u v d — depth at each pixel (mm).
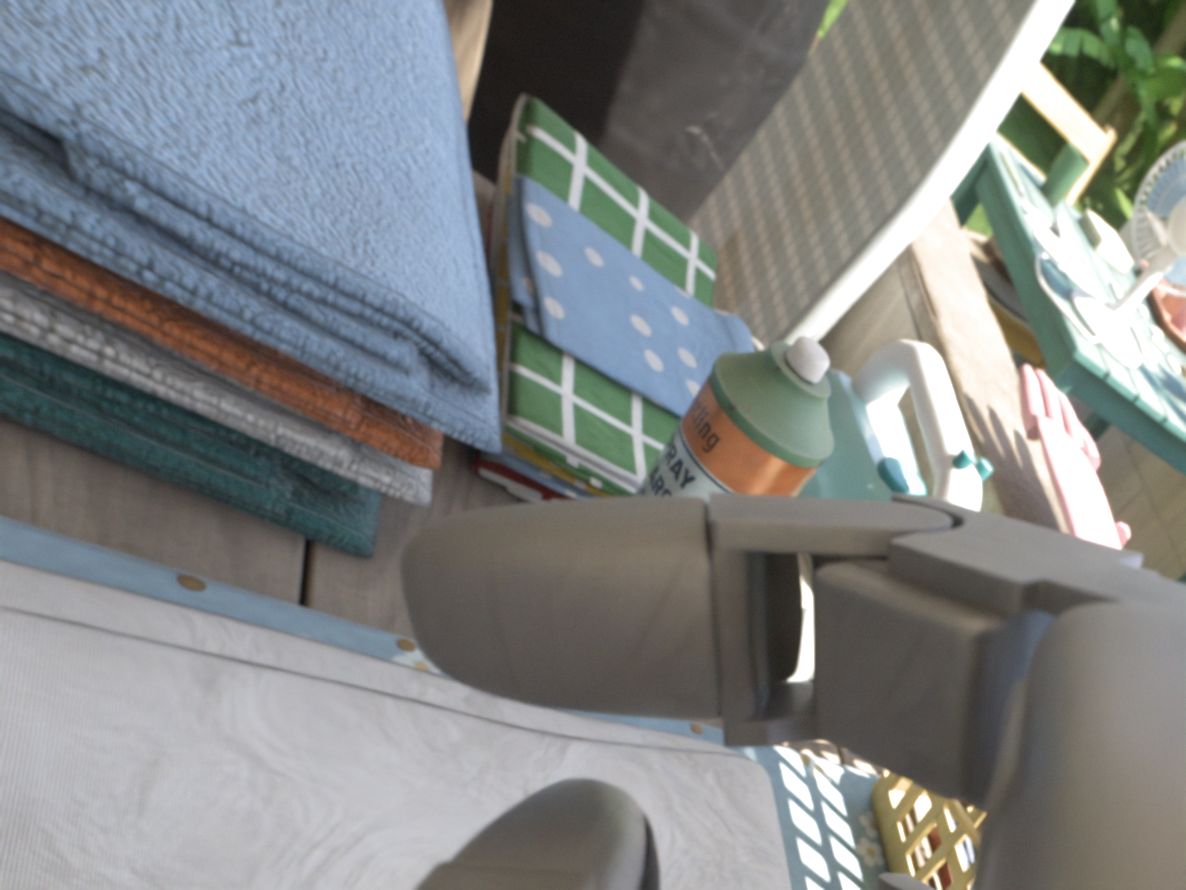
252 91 450
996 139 2533
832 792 644
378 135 486
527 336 619
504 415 581
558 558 105
